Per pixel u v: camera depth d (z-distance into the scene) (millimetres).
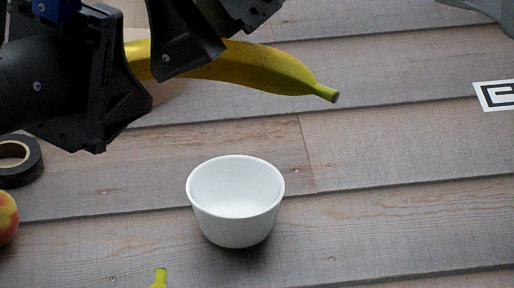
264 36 1540
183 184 1361
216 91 1469
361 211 1329
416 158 1386
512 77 1481
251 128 1423
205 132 1419
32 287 1259
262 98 1459
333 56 1512
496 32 1542
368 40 1533
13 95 870
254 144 1404
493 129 1418
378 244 1296
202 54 1034
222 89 1471
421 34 1540
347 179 1363
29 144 1379
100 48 902
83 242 1302
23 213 1332
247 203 1322
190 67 1033
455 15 1566
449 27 1549
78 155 1394
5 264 1281
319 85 1080
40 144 1407
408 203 1337
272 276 1267
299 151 1395
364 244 1296
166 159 1388
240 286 1258
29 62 887
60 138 940
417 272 1268
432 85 1472
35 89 883
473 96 1458
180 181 1364
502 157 1385
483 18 1562
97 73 910
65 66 905
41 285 1261
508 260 1278
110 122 983
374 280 1261
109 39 906
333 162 1382
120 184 1361
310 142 1405
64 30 910
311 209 1332
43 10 904
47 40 912
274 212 1265
